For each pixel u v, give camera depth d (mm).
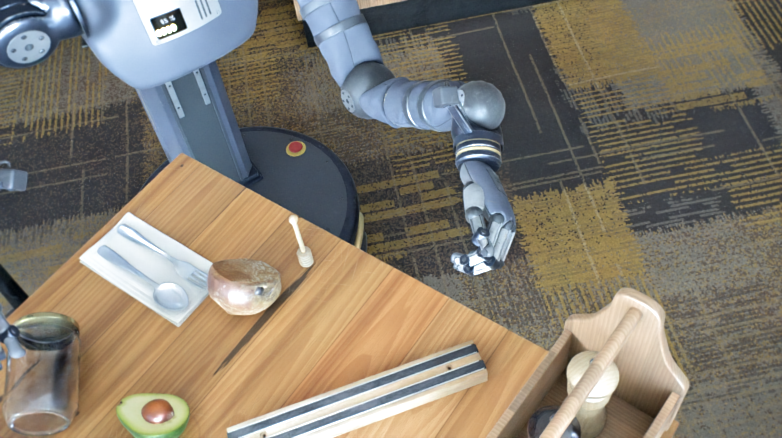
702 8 2525
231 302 1092
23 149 2424
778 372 1819
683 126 2256
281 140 1998
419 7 2528
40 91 2565
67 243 2204
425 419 1045
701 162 2178
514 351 1090
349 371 1093
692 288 1960
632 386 984
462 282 2025
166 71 1347
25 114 2510
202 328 1152
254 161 1966
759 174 2139
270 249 1221
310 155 1962
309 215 1856
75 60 2637
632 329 854
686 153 2200
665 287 1968
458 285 2021
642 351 915
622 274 1999
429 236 2115
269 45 2598
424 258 2076
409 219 2152
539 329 1932
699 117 2270
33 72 2620
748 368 1830
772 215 2061
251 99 2463
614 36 2487
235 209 1271
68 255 2180
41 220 2258
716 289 1953
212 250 1229
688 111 2286
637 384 973
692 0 2550
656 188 2141
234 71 2542
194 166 1331
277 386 1090
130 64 1314
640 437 993
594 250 2047
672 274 1987
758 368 1828
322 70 2510
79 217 2253
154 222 1270
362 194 2214
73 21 1200
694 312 1923
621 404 1019
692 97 2315
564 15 2561
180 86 1629
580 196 2148
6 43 1164
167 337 1148
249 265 1149
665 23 2501
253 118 2416
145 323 1165
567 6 2584
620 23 2518
